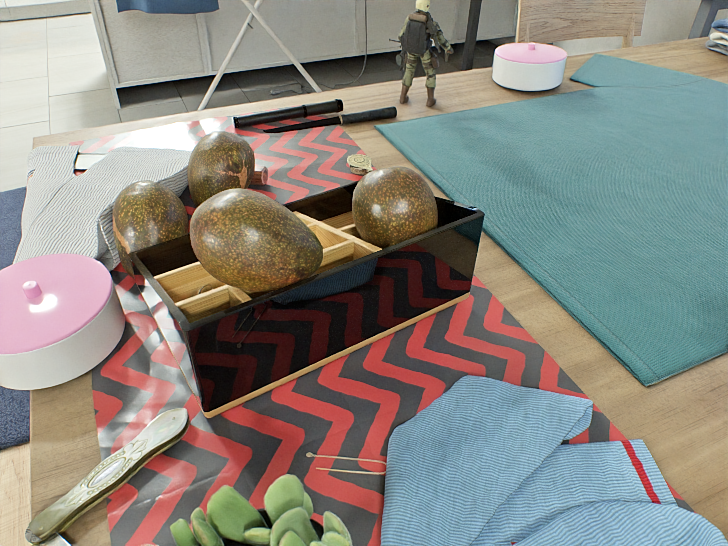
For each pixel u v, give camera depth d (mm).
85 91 2821
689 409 444
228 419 428
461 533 355
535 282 562
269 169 715
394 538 345
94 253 577
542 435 413
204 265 394
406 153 755
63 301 450
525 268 576
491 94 937
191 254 541
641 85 974
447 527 357
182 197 669
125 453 391
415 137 796
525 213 651
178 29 2570
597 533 356
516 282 562
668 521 364
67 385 451
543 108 886
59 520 354
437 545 345
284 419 429
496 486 383
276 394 448
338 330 447
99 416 428
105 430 418
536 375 468
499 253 598
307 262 404
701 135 824
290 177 705
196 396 420
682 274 569
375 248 456
